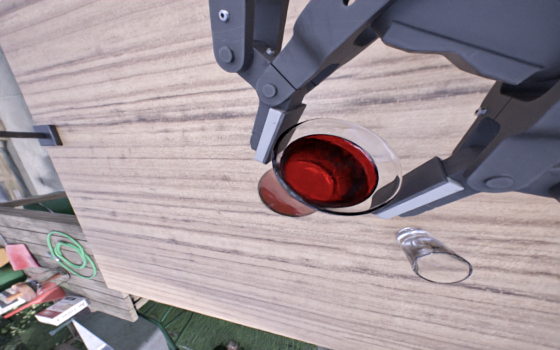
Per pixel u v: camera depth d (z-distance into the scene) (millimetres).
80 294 756
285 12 59
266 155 84
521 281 242
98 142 378
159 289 489
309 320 372
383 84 216
